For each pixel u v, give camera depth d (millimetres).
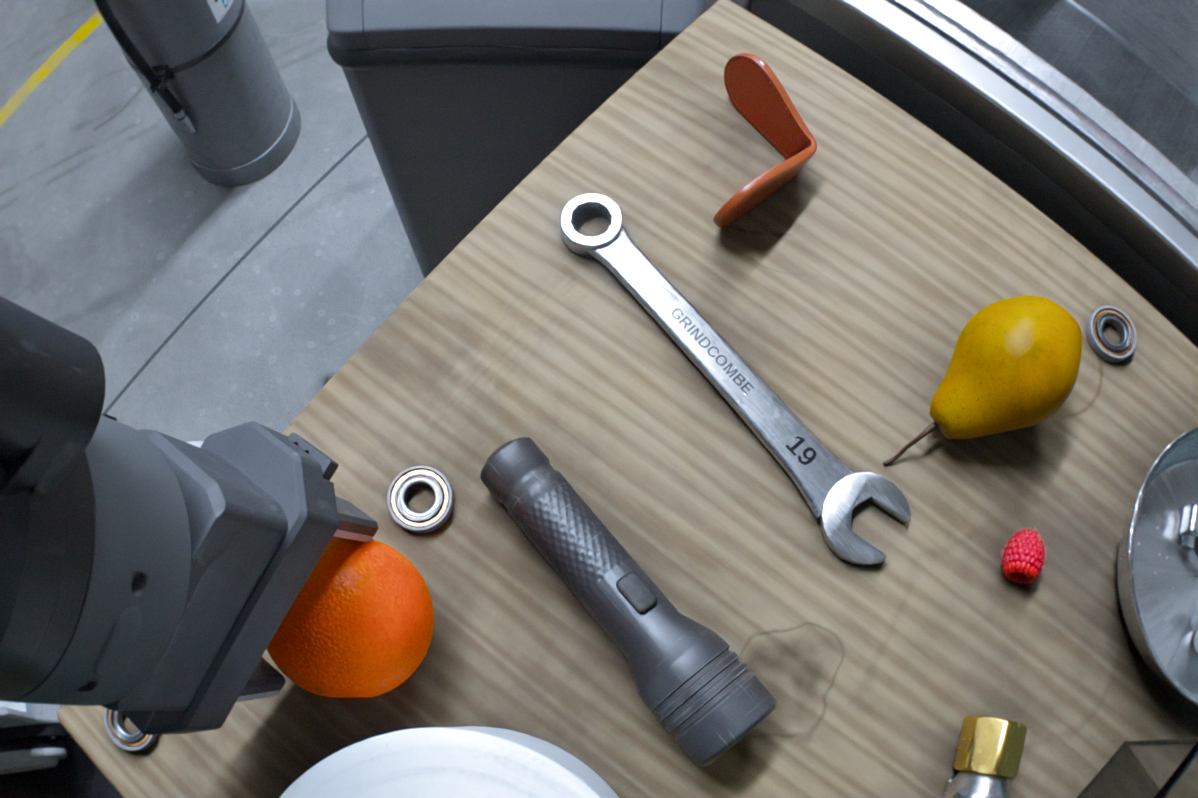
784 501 441
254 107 1323
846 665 421
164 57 1116
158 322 1403
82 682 217
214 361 1384
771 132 486
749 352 461
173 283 1421
